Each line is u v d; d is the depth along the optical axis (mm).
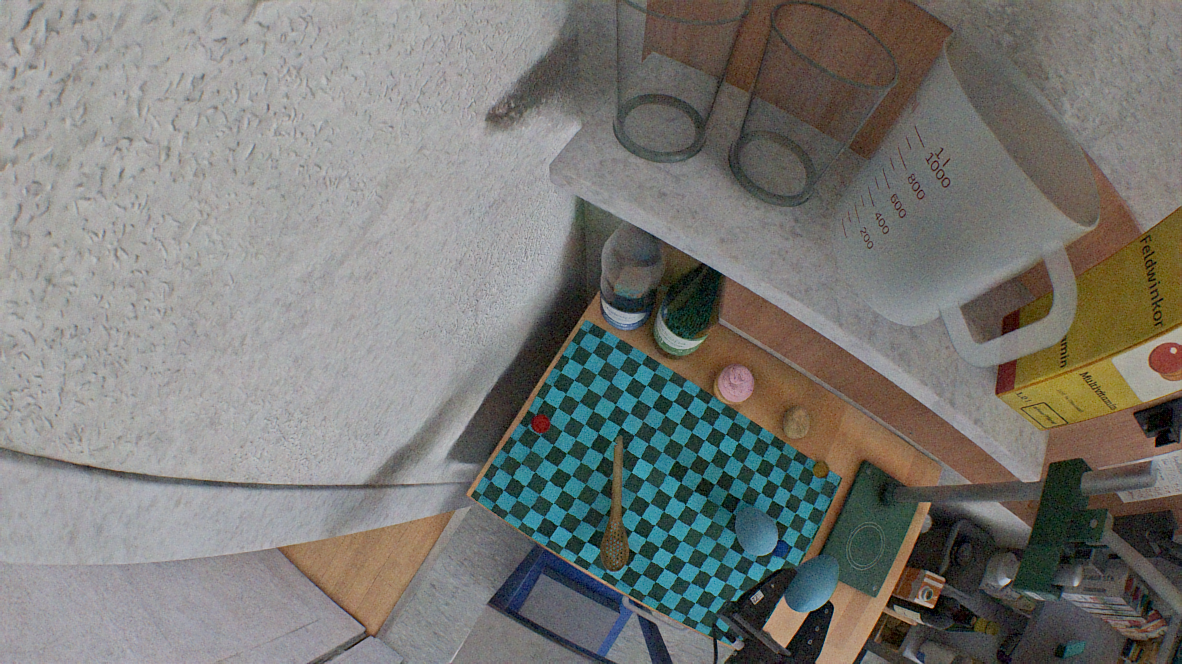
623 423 658
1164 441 151
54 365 90
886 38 188
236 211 167
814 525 601
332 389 318
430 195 312
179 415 178
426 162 286
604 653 1147
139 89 87
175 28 86
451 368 518
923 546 789
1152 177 93
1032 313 201
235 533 249
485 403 711
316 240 231
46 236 72
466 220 378
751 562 589
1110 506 295
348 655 1118
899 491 557
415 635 1332
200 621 733
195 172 134
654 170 272
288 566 1354
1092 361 132
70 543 98
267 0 116
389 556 1424
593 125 284
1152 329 85
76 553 102
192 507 197
